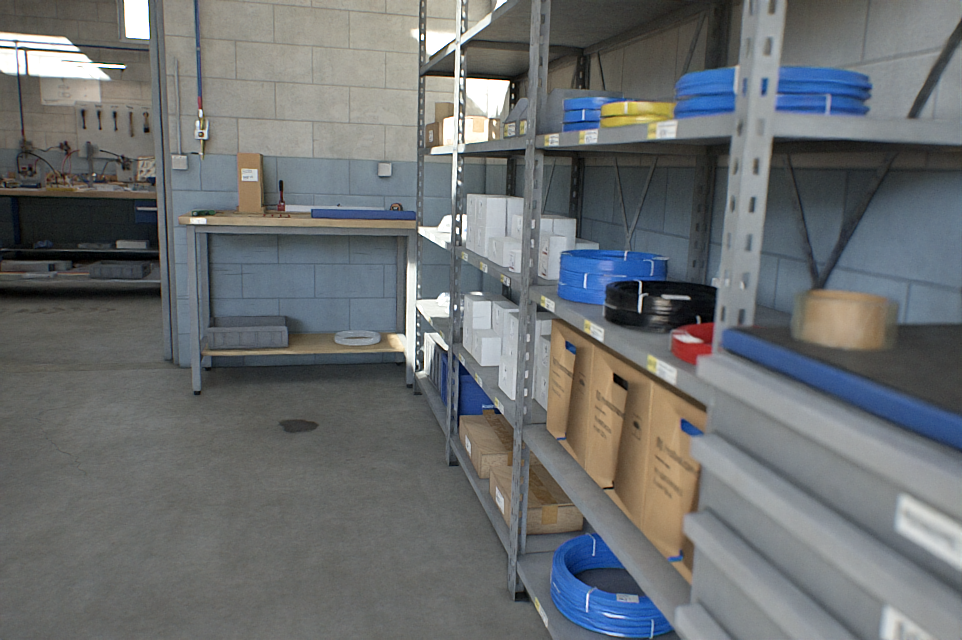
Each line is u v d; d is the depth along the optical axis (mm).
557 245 2123
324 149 4375
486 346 2691
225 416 3613
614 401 1609
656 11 2239
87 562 2281
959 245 1300
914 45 1391
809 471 765
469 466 2792
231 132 4244
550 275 2137
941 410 621
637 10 2234
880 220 1475
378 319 4633
